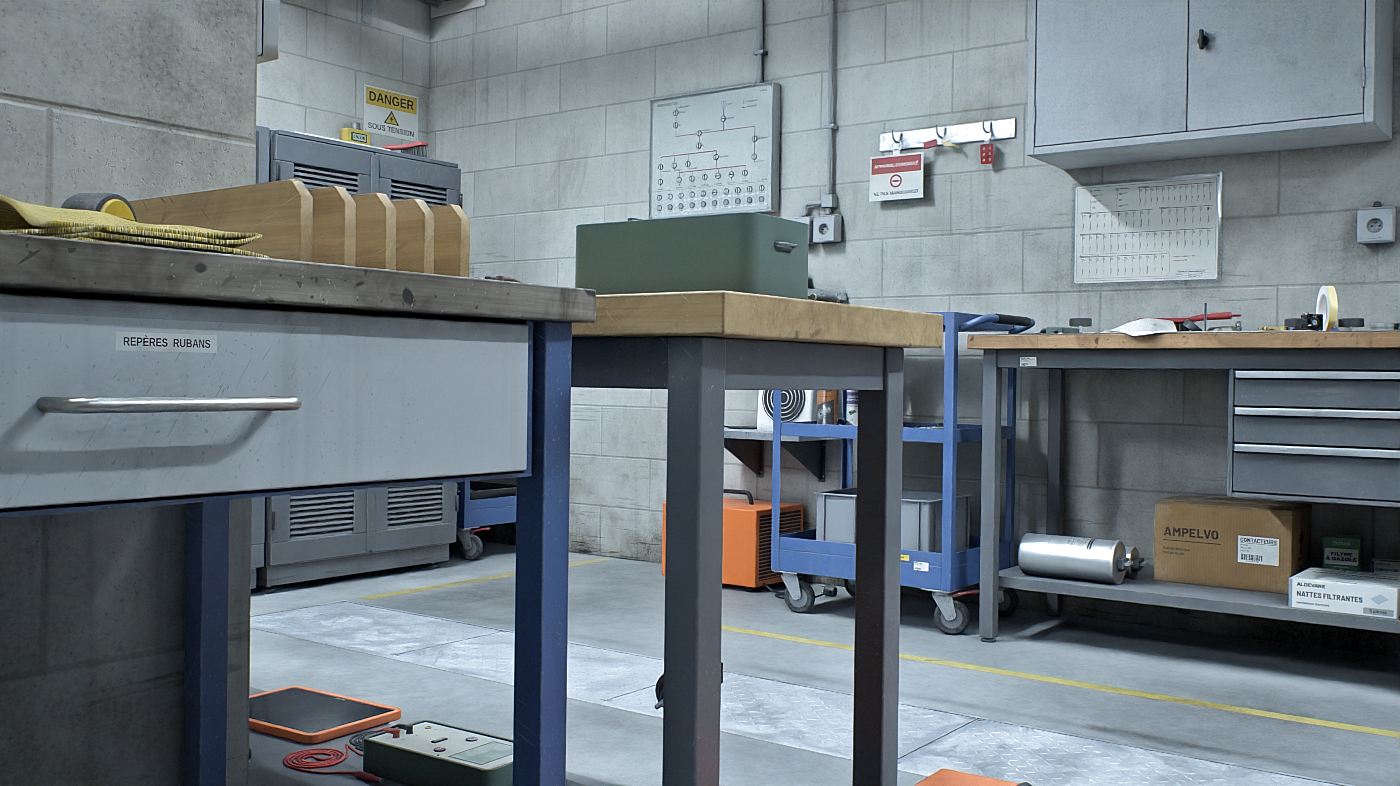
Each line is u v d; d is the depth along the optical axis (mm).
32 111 1320
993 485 3464
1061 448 3866
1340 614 2990
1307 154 3493
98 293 801
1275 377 3025
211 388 856
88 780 1379
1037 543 3473
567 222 5142
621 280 1343
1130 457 3780
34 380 761
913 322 1421
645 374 1200
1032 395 3963
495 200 5390
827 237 4344
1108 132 3519
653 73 4877
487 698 2800
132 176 1409
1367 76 3134
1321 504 3468
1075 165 3818
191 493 845
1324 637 3463
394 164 4421
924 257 4187
